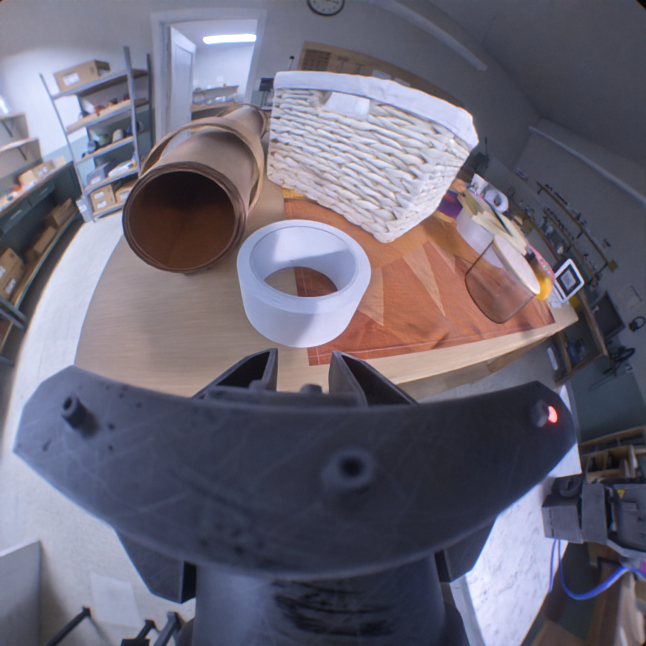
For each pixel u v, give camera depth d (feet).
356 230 0.919
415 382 3.187
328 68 3.288
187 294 0.603
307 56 2.772
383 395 0.255
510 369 4.655
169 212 0.630
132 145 3.672
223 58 6.001
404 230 0.899
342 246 0.597
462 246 1.127
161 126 3.674
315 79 0.446
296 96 0.568
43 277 2.879
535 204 5.821
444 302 0.803
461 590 0.233
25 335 1.903
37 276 2.775
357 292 0.501
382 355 0.625
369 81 0.375
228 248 0.605
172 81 2.458
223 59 6.095
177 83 2.812
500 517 0.394
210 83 7.966
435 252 0.987
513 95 2.474
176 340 0.526
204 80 7.441
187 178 0.756
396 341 0.659
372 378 0.264
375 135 0.568
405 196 0.677
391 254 0.878
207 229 0.710
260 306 0.473
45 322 2.417
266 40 1.999
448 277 0.902
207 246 0.657
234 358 0.540
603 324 2.968
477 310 0.837
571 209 3.714
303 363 0.572
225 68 7.024
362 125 0.550
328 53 2.697
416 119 0.427
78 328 2.829
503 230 1.011
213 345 0.545
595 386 3.287
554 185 4.133
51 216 2.641
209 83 7.928
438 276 0.882
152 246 0.535
